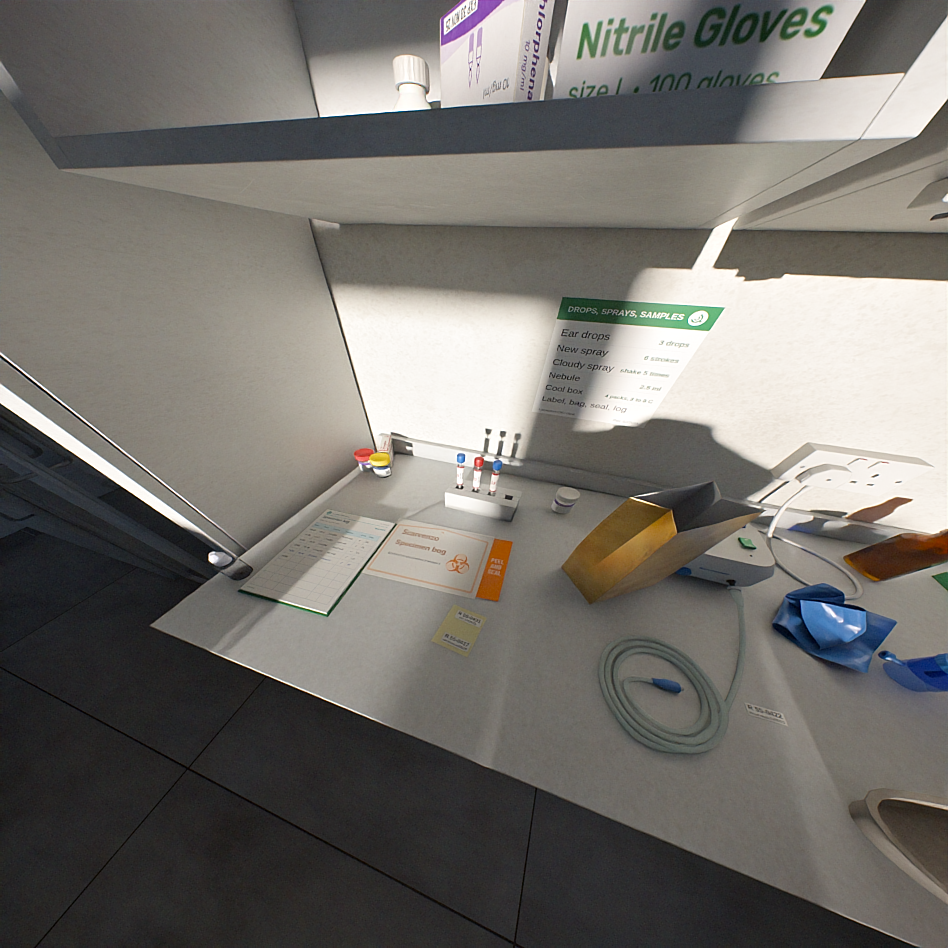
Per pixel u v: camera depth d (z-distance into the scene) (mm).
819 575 514
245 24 268
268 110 304
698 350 431
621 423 553
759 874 252
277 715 923
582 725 330
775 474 523
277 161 175
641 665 384
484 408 622
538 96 177
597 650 397
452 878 689
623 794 287
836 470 456
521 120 137
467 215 321
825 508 565
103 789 782
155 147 188
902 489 496
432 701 343
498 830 751
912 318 344
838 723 341
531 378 540
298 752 856
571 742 318
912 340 358
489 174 180
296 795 787
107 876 673
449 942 624
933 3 103
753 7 125
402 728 322
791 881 249
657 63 141
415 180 199
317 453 631
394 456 780
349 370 636
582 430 592
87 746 849
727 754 315
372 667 369
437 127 146
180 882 671
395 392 661
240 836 727
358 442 754
